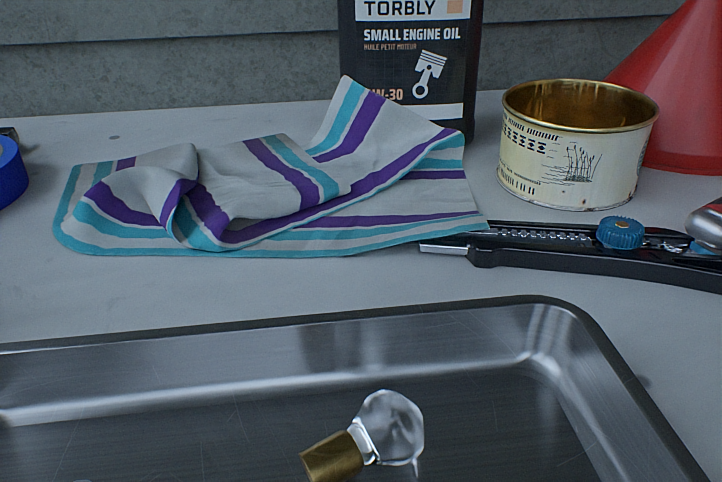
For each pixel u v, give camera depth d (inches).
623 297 11.17
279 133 18.06
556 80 15.69
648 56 16.30
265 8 18.99
